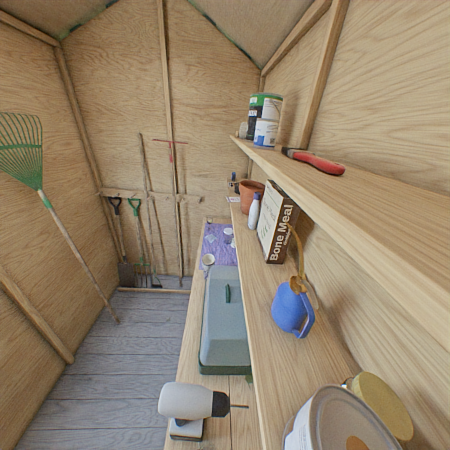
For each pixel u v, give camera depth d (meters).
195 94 1.173
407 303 0.070
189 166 1.412
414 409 0.234
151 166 1.402
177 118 1.240
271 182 0.536
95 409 1.057
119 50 1.051
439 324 0.060
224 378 0.591
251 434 0.488
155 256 1.883
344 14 0.402
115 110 1.203
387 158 0.288
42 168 0.916
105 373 1.208
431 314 0.062
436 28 0.230
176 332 1.491
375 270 0.084
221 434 0.482
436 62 0.228
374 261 0.085
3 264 0.824
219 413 0.377
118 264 1.742
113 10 0.968
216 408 0.379
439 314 0.060
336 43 0.426
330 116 0.441
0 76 0.779
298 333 0.334
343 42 0.407
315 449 0.155
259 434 0.489
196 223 1.688
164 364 1.287
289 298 0.331
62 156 1.109
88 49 1.044
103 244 1.564
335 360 0.320
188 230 1.727
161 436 0.993
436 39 0.229
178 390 0.391
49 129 1.016
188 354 0.641
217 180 1.479
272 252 0.513
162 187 1.494
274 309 0.370
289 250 0.642
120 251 1.806
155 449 0.952
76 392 1.112
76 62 1.072
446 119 0.215
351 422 0.171
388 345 0.272
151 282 1.847
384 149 0.294
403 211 0.128
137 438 0.978
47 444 0.930
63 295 1.167
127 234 1.727
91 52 1.051
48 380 1.087
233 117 1.248
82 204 1.295
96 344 1.354
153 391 1.153
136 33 1.017
